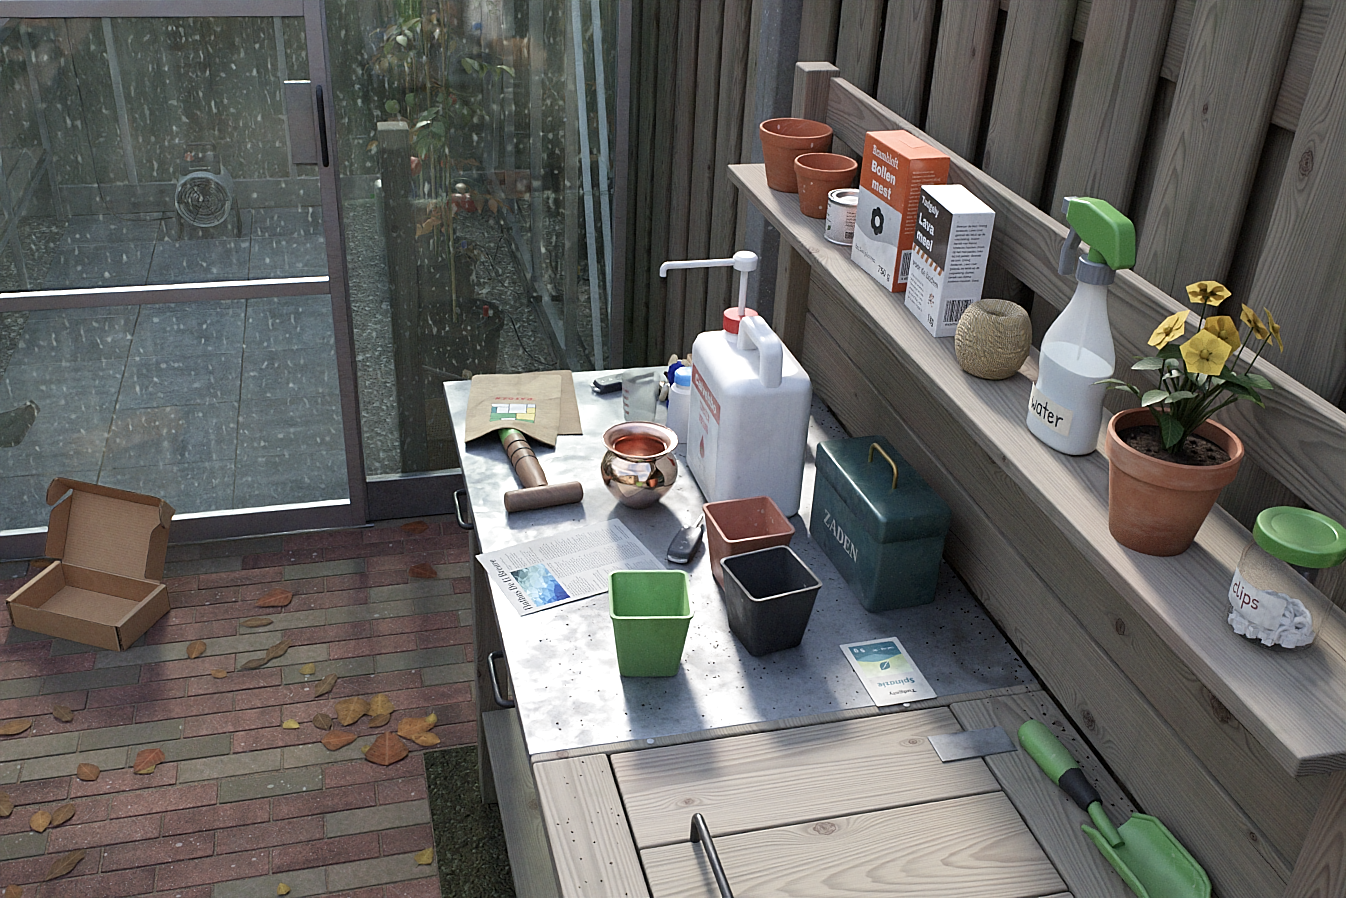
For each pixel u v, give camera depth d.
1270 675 0.979
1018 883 1.248
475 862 2.411
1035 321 1.597
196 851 2.401
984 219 1.441
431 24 4.522
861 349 1.951
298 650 2.928
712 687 1.481
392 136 2.988
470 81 5.653
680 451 1.961
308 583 3.155
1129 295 1.277
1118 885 1.250
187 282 4.760
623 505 1.818
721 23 2.762
